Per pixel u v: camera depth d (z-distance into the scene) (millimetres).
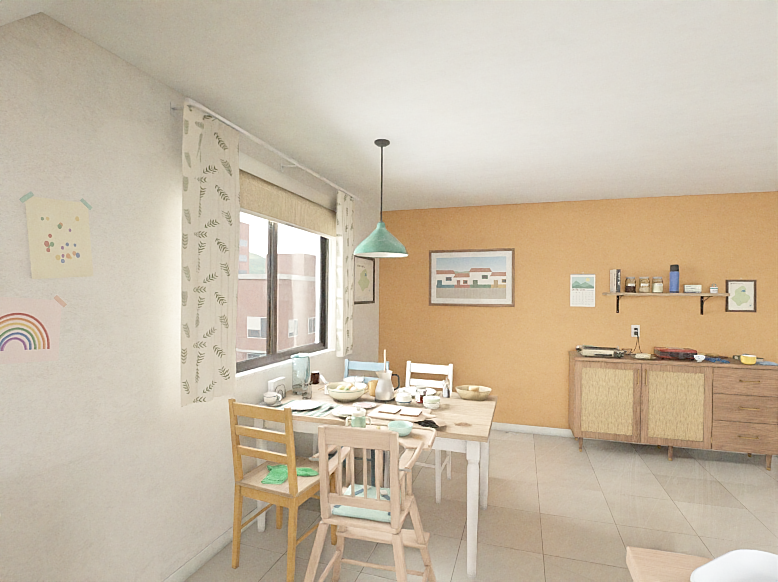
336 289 3370
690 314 3804
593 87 1871
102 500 1599
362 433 1502
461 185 3609
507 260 4315
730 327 3704
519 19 1414
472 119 2244
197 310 1917
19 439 1325
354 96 1995
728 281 3699
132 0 1323
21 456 1330
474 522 2030
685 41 1508
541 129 2364
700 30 1441
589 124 2281
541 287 4216
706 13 1351
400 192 3882
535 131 2395
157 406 1854
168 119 1897
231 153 2102
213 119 1980
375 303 4650
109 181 1625
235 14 1399
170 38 1531
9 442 1297
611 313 4013
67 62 1457
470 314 4437
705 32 1451
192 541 2052
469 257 4437
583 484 3073
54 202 1426
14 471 1309
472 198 4091
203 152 1933
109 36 1513
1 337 1276
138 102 1743
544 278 4208
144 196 1781
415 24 1450
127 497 1706
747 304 3656
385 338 4733
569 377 4081
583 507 2733
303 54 1641
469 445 2033
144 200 1782
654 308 3898
